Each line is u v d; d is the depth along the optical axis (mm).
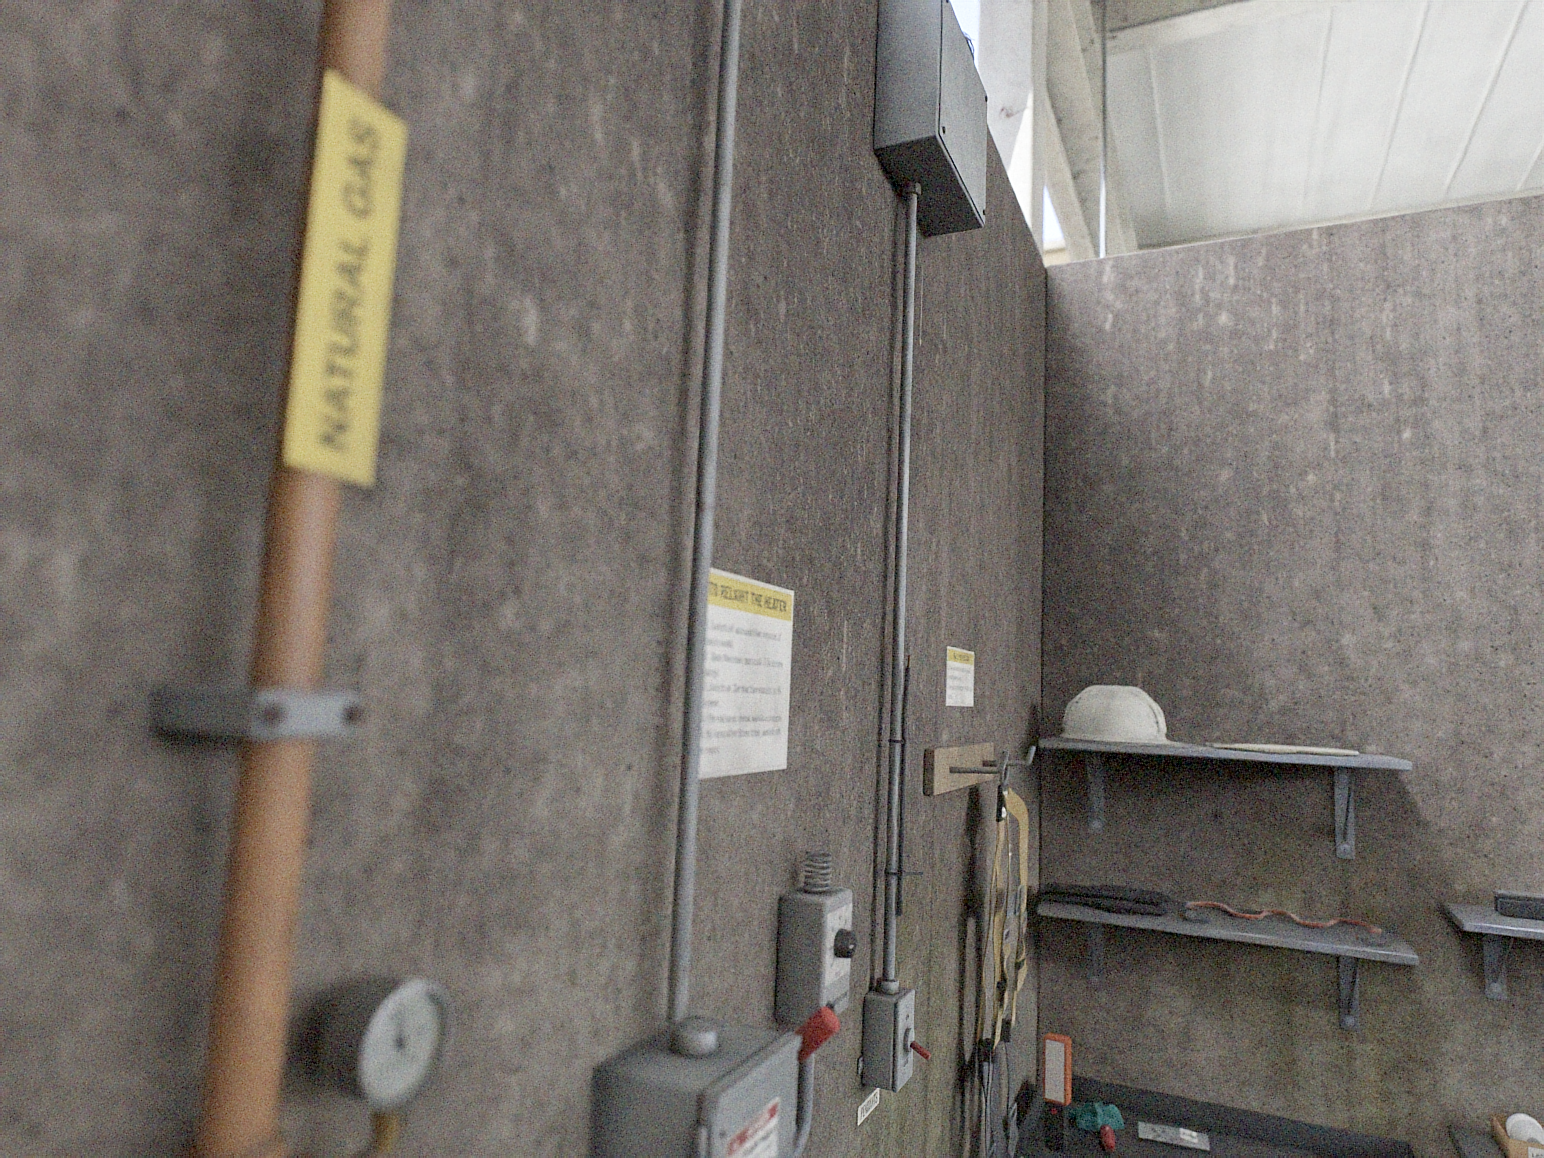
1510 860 2214
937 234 1706
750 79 1079
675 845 916
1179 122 5576
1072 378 2779
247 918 447
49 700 431
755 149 1088
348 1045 508
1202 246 2673
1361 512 2429
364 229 502
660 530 898
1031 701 2577
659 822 891
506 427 707
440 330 648
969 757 1874
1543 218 2346
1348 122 5504
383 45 519
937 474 1761
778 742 1120
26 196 425
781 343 1147
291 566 468
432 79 644
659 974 888
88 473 447
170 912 479
